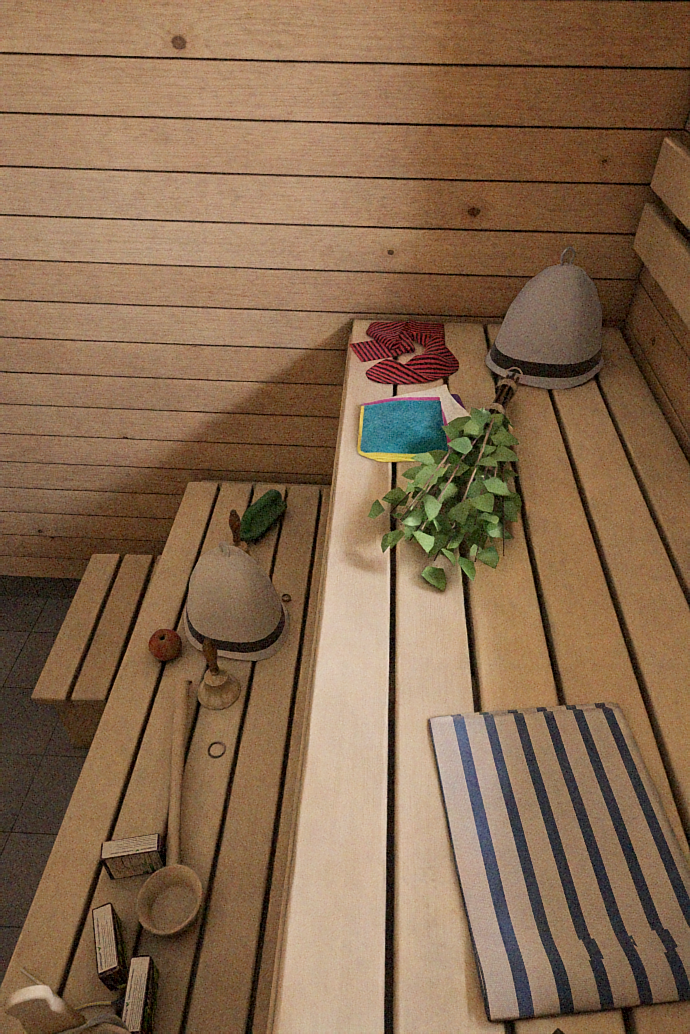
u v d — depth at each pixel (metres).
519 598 0.893
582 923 0.604
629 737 0.738
